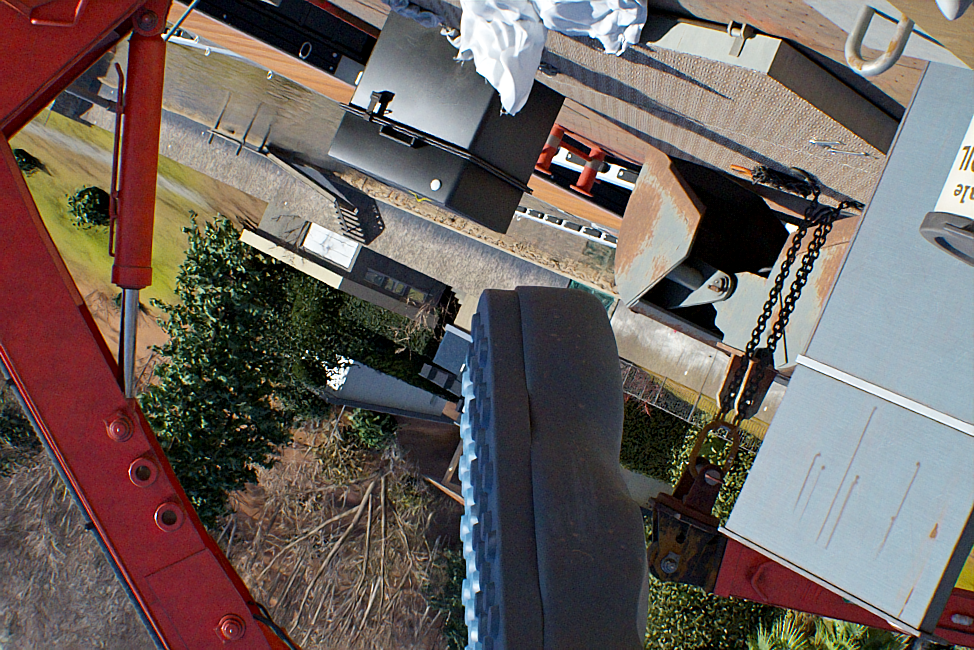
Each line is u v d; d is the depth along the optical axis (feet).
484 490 0.521
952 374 11.721
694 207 27.720
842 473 12.145
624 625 0.477
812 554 12.118
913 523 11.589
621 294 28.601
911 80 16.151
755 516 12.590
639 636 0.488
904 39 8.574
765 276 29.733
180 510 21.727
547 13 17.876
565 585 0.482
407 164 25.769
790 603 23.070
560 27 18.099
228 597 21.974
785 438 12.608
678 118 22.528
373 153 26.090
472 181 25.619
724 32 17.384
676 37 17.872
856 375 12.314
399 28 26.301
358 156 26.208
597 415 0.545
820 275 24.688
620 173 40.675
